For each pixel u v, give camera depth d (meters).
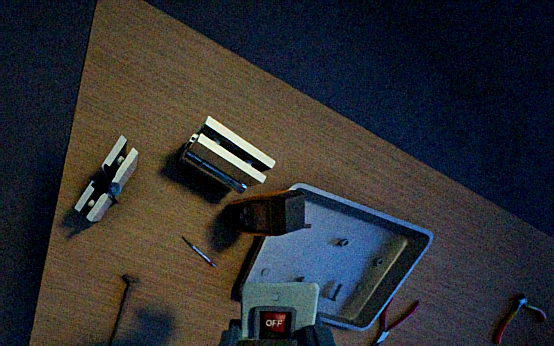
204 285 0.434
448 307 0.483
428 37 0.954
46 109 0.978
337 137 0.352
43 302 0.430
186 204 0.377
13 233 1.163
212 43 0.302
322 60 0.964
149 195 0.369
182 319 0.460
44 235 1.175
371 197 0.389
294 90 0.326
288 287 0.178
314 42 0.941
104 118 0.327
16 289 1.277
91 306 0.439
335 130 0.348
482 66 1.001
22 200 1.107
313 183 0.375
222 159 0.276
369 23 0.927
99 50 0.299
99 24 0.290
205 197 0.375
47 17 0.871
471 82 1.022
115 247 0.398
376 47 0.957
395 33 0.943
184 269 0.420
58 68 0.929
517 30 0.961
